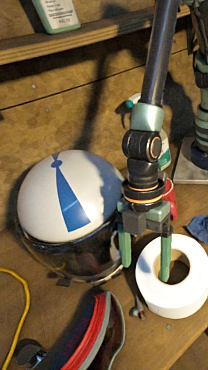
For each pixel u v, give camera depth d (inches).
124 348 16.94
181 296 16.82
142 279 18.18
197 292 16.87
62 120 25.90
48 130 25.57
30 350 16.94
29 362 16.75
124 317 18.38
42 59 22.45
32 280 22.17
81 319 18.17
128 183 14.03
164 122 34.54
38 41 17.11
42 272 22.61
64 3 18.50
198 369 30.85
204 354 31.80
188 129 38.32
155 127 12.37
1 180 25.37
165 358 16.16
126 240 16.06
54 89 24.09
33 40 17.78
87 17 23.03
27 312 19.99
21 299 20.99
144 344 16.90
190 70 32.92
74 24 19.42
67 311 19.49
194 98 35.84
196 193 27.38
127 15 22.75
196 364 31.21
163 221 13.85
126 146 12.51
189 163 30.99
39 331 18.79
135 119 12.38
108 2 23.51
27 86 22.74
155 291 17.37
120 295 19.66
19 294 21.37
